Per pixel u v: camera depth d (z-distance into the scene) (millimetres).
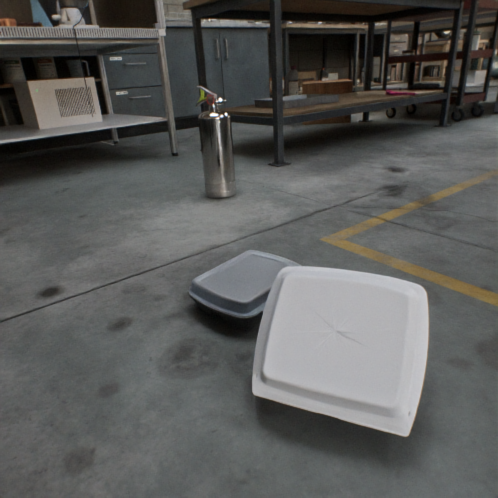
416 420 561
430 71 6423
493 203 1366
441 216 1282
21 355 752
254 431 560
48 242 1283
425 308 545
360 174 1836
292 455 522
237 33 3800
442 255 1027
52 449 554
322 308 559
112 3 2623
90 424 590
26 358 742
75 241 1277
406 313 522
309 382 524
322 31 4406
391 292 539
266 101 2406
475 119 3242
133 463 526
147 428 577
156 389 648
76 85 2407
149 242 1230
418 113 3845
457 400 589
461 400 588
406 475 487
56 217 1520
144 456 534
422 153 2172
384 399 488
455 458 504
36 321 857
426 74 6838
